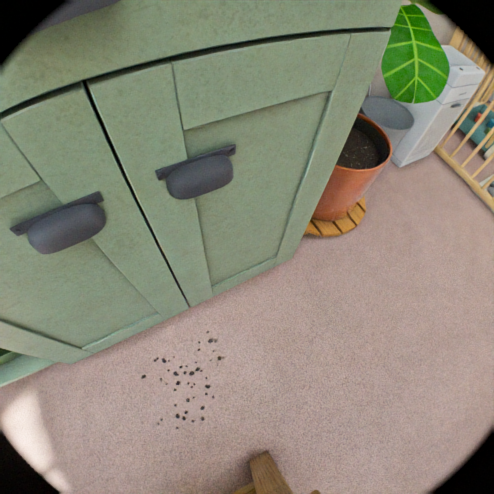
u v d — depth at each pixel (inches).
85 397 26.16
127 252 14.14
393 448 25.23
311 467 24.34
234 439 25.35
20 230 9.31
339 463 24.55
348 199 30.16
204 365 28.62
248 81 9.35
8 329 13.98
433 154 47.64
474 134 47.55
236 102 9.87
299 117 12.53
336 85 11.54
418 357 29.95
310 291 33.33
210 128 10.59
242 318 31.28
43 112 6.74
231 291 32.78
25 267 11.37
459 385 28.40
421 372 29.12
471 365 29.54
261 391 27.67
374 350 30.22
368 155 29.14
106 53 6.41
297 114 12.29
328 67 10.46
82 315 17.62
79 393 26.29
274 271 34.37
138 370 27.93
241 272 26.11
